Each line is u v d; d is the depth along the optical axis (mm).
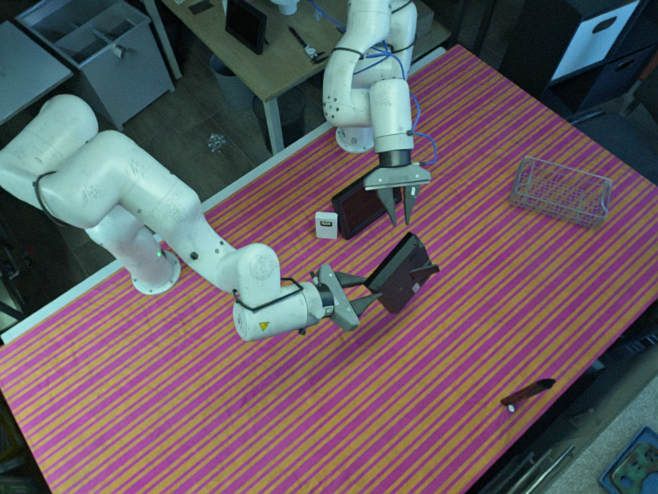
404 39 1083
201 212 773
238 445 1056
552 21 1976
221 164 2499
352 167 1377
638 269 1210
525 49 2179
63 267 2262
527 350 1128
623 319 1154
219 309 1198
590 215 1282
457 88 1497
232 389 1110
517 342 1137
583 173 1342
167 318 1192
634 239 1247
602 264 1219
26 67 2194
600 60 2213
